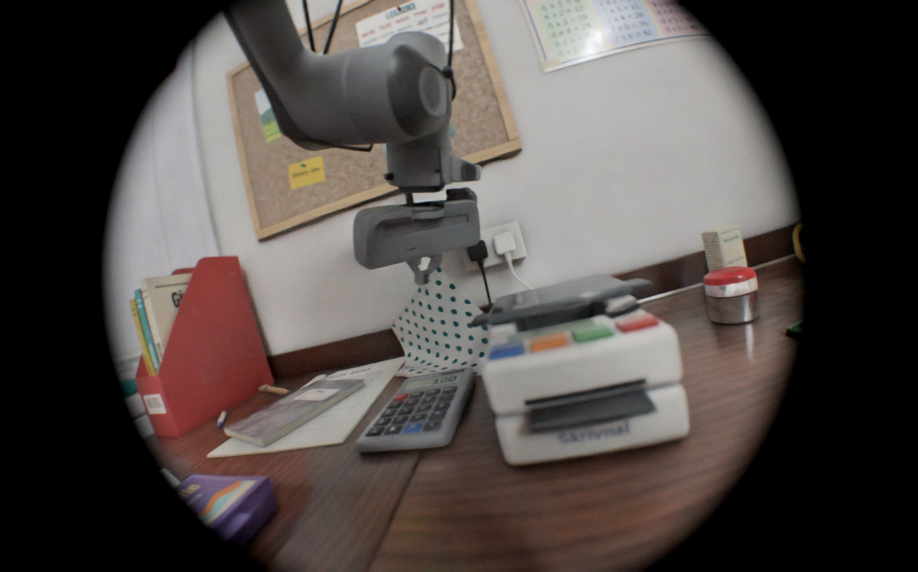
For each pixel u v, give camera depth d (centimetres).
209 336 55.3
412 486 22.5
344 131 29.8
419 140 35.8
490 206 60.5
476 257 56.3
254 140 67.7
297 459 30.5
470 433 28.1
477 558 14.8
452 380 37.7
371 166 63.1
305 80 27.6
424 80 27.6
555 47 55.2
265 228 68.4
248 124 67.7
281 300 71.0
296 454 31.7
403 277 65.0
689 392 23.7
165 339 47.2
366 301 67.0
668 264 53.9
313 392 49.1
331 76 26.7
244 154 68.2
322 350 68.1
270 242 70.3
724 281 32.7
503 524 16.8
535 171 58.4
